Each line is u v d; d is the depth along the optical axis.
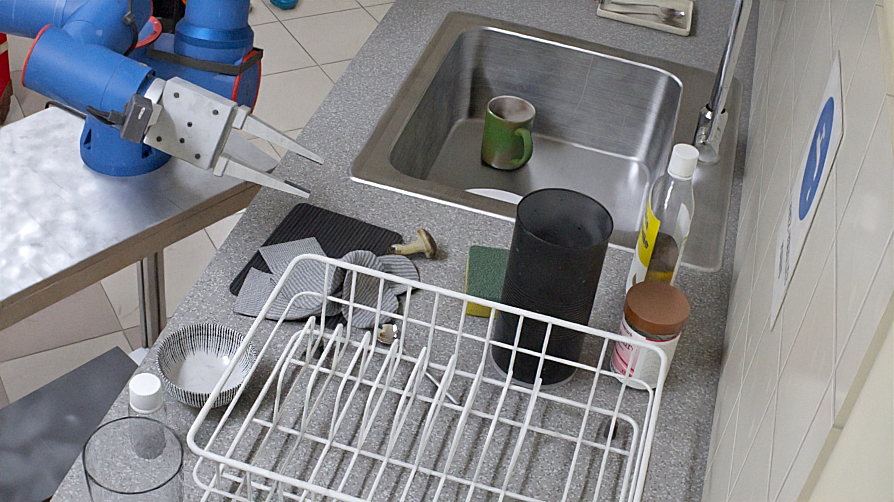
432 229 1.512
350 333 1.344
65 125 1.849
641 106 1.956
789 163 1.203
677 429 1.283
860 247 0.736
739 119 1.821
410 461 1.205
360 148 1.636
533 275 1.219
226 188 1.767
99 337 2.568
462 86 1.999
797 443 0.776
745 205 1.563
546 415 1.278
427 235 1.448
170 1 3.576
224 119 1.319
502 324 1.291
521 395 1.298
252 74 1.708
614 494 1.200
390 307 1.370
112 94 1.294
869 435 0.613
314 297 1.361
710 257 1.530
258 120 1.336
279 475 1.010
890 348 0.618
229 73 1.641
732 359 1.273
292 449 1.168
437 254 1.474
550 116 2.009
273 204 1.515
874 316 0.647
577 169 1.965
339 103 1.720
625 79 1.938
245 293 1.363
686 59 1.957
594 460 1.234
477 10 2.002
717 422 1.255
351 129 1.670
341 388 1.143
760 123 1.626
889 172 0.699
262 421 1.196
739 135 1.785
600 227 1.259
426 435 1.205
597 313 1.421
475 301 1.223
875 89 0.807
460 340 1.357
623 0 2.098
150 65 1.659
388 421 1.245
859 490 0.600
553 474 1.213
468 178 1.907
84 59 1.293
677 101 1.881
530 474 1.209
